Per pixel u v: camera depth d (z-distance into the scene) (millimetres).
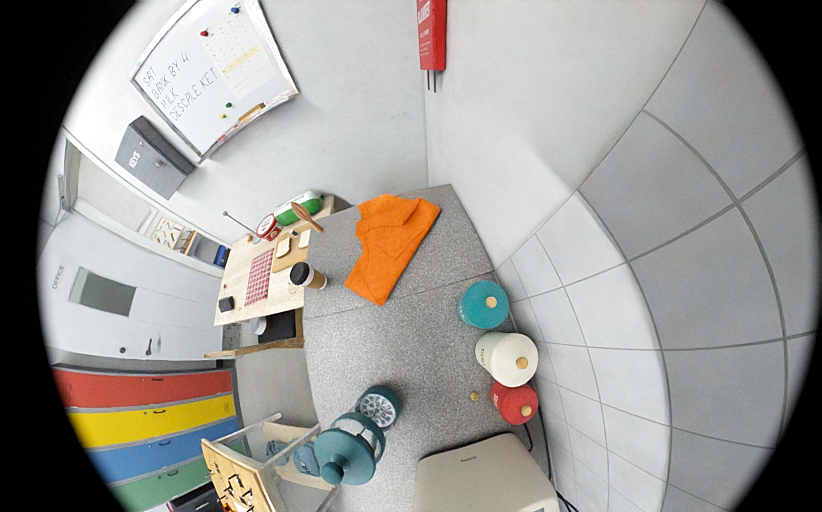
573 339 164
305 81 268
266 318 697
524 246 249
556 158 137
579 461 98
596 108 65
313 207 686
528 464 122
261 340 683
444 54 209
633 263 79
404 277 400
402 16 167
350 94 380
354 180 774
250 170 436
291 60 182
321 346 325
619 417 69
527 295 271
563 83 77
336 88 339
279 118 334
